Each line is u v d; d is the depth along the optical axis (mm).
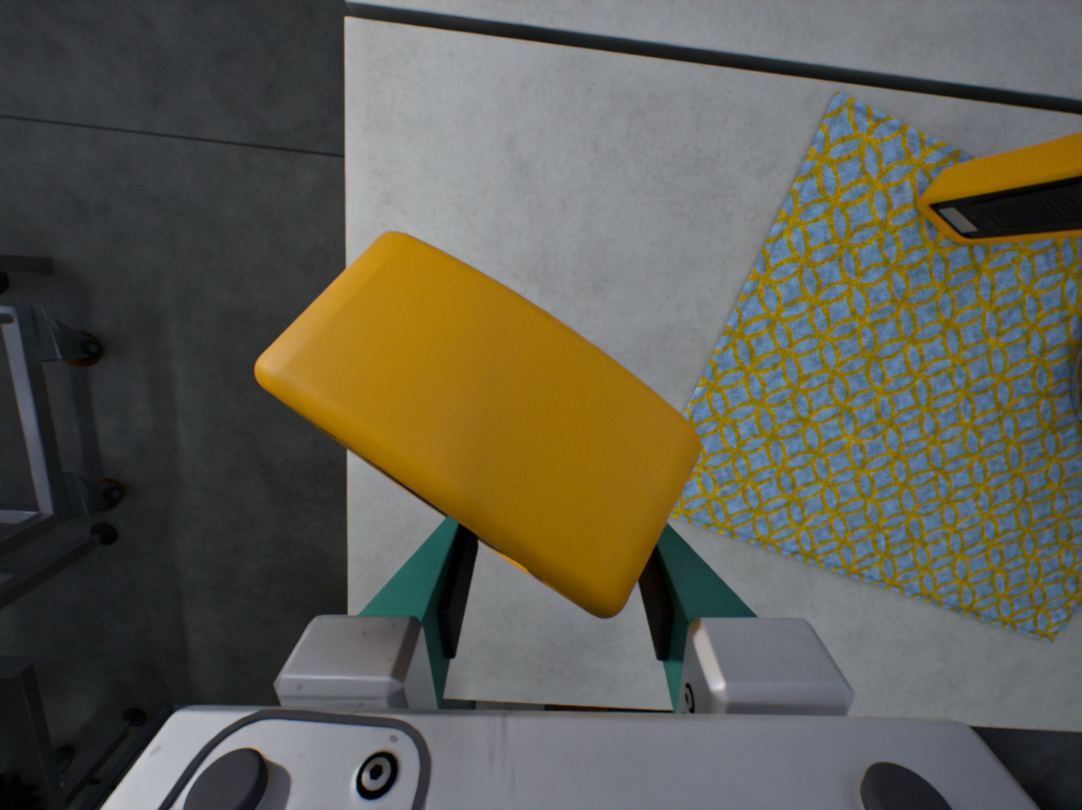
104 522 1382
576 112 374
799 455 458
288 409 1306
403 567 79
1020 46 371
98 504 1263
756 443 453
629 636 516
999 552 496
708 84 371
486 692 532
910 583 503
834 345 429
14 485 1342
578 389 64
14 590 1124
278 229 1177
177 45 1064
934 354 434
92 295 1207
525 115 373
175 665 1530
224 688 1562
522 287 410
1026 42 370
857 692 548
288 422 1316
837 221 399
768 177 392
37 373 1082
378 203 388
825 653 55
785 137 384
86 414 1292
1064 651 541
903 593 507
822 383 438
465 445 59
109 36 1056
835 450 458
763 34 363
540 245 401
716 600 68
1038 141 390
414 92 367
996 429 457
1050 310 426
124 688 1549
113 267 1190
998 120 385
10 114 1091
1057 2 363
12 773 915
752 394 439
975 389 445
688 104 375
